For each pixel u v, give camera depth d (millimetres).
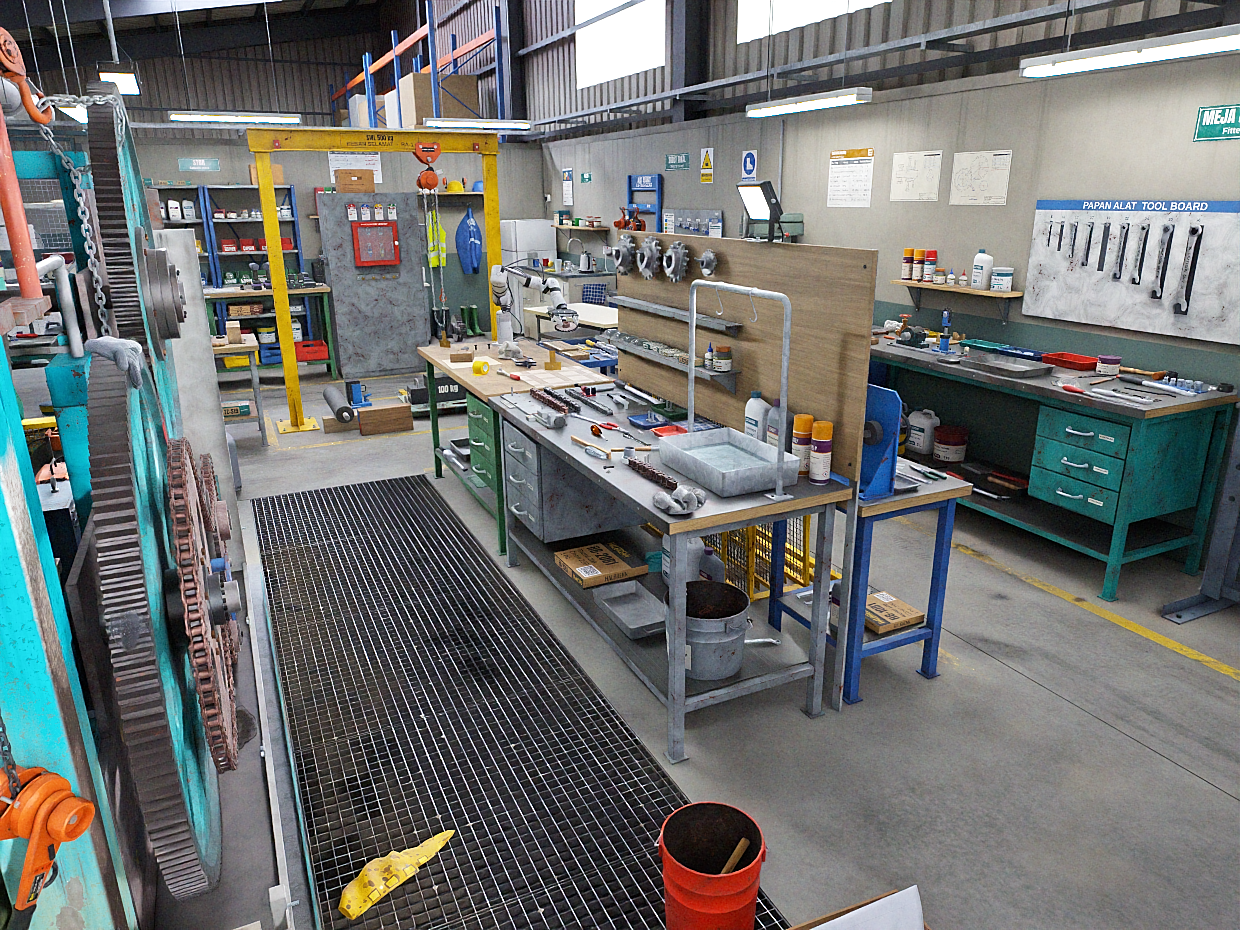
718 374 3205
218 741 1845
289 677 3293
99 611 2001
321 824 2545
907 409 5419
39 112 2167
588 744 2905
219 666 2154
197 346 3675
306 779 2732
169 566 2201
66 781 1475
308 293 8231
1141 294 4167
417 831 2478
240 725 2838
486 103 13631
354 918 2168
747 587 3660
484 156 6861
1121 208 4196
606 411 3654
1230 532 3599
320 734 2964
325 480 5532
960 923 2148
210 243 9724
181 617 2013
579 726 2962
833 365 2751
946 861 2347
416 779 2734
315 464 5863
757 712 3026
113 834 1793
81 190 2376
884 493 2891
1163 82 3950
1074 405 3840
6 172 1953
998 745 2834
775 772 2713
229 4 14420
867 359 2618
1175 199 3976
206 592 2006
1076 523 4164
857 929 1766
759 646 3068
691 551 3399
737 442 3074
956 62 5130
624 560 3675
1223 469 3952
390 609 3807
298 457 6024
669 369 3773
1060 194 4503
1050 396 3896
